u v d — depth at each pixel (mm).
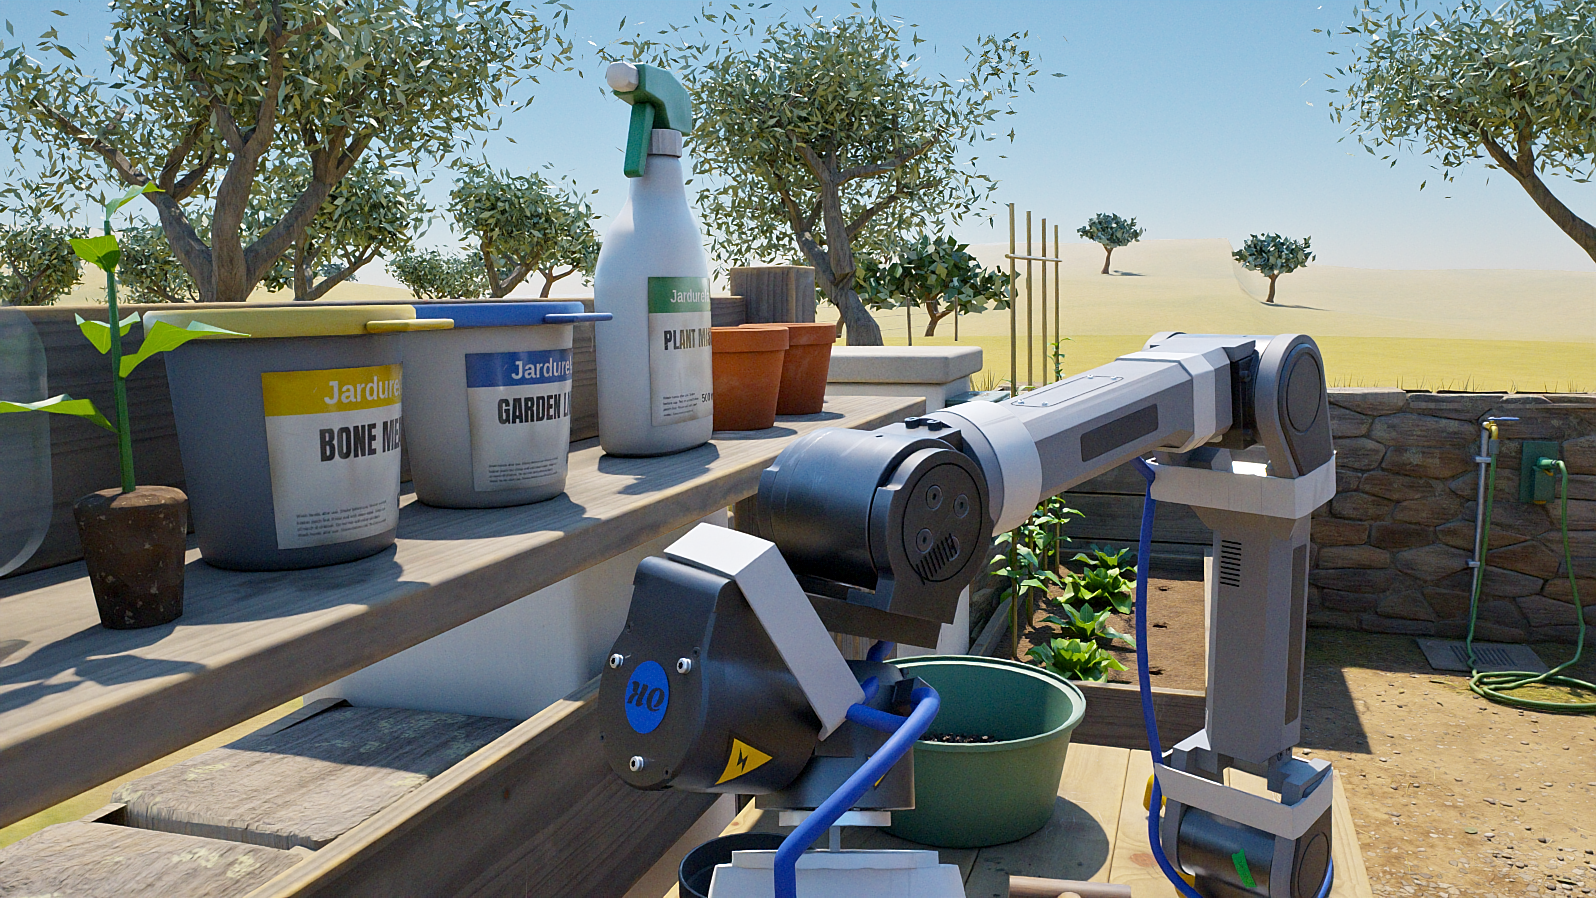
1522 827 2683
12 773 263
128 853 747
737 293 1146
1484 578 4137
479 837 732
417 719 1014
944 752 910
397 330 428
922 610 394
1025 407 478
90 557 352
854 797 322
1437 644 4093
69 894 702
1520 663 3849
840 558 400
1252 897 641
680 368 751
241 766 897
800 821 391
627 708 366
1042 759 934
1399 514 4208
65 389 449
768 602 355
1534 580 4067
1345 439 4250
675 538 1161
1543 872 2457
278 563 434
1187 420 525
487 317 540
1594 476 3962
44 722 275
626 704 367
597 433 866
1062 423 462
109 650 335
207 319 407
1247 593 628
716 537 379
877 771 325
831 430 430
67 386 449
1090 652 2613
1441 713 3451
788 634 358
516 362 556
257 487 426
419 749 929
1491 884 2423
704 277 785
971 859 922
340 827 787
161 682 307
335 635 370
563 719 830
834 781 383
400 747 935
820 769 384
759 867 376
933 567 396
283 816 805
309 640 359
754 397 886
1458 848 2592
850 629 387
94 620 368
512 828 769
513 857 771
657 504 593
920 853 380
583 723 858
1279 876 620
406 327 426
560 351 578
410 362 557
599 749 882
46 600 394
